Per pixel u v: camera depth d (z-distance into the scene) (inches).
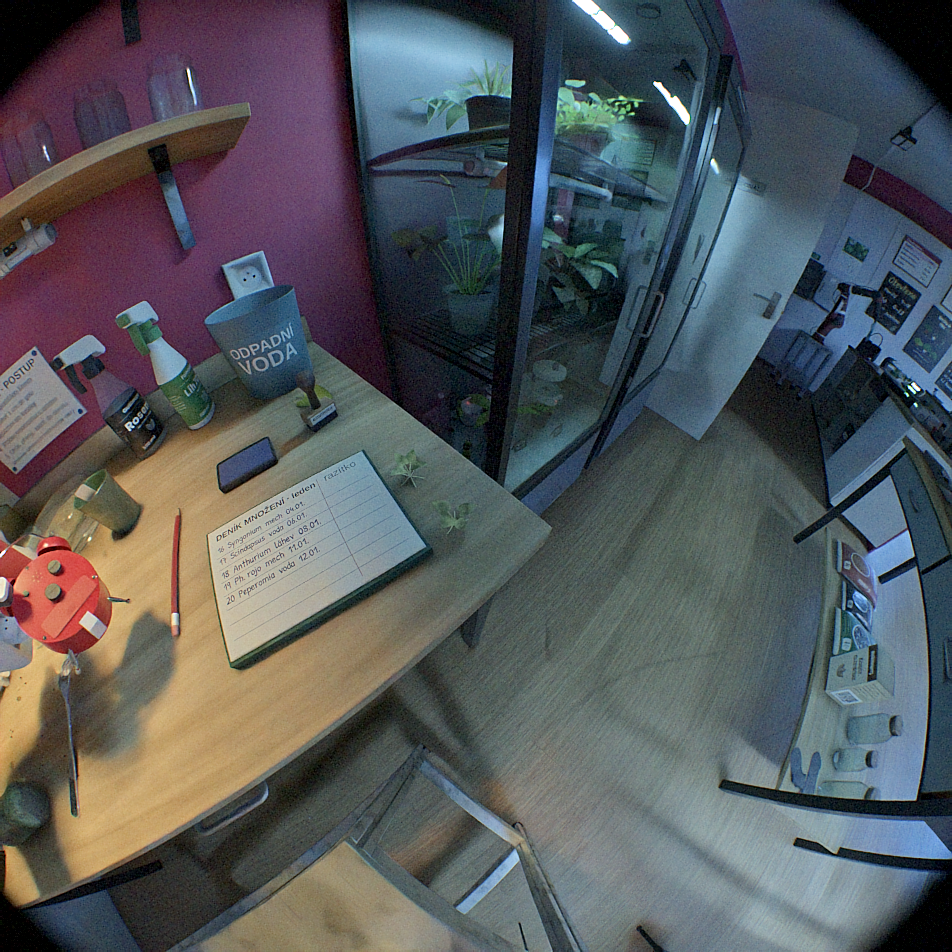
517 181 9.23
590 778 27.43
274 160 10.78
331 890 6.19
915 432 25.17
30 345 6.07
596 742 30.38
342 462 12.18
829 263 59.23
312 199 14.39
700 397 60.76
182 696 6.42
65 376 8.90
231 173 9.71
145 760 4.69
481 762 29.55
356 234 18.48
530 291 13.56
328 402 14.05
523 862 16.51
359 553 9.63
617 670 36.30
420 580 9.67
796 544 47.28
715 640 37.34
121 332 10.80
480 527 10.97
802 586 41.00
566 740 30.90
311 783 26.21
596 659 37.52
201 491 11.83
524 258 11.85
